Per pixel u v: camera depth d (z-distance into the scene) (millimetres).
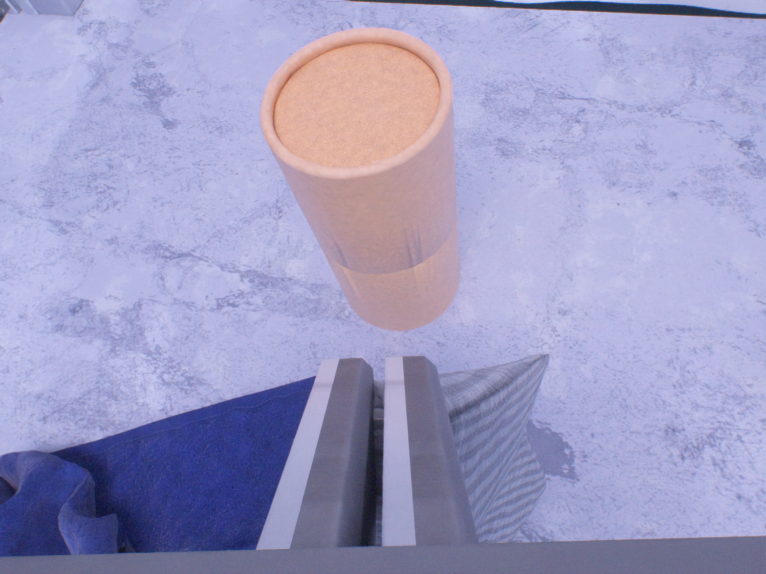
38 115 465
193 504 297
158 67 469
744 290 310
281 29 468
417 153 190
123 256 386
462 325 326
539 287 329
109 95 463
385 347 327
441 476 58
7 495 301
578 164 364
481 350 318
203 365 340
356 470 62
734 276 315
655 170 353
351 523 53
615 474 279
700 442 279
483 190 366
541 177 364
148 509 302
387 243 232
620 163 359
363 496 58
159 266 378
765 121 357
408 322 317
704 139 358
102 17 513
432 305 308
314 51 221
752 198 334
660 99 377
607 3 680
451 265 292
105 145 437
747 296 309
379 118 204
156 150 427
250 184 398
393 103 206
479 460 132
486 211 358
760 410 282
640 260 328
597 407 294
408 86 209
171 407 330
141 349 351
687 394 290
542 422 295
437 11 449
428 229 237
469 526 52
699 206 337
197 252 378
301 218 378
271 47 459
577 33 415
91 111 457
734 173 344
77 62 489
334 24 460
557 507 276
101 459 318
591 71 397
